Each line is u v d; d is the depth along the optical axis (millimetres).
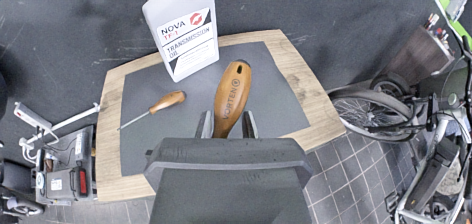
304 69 419
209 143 99
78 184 408
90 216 651
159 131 317
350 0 446
